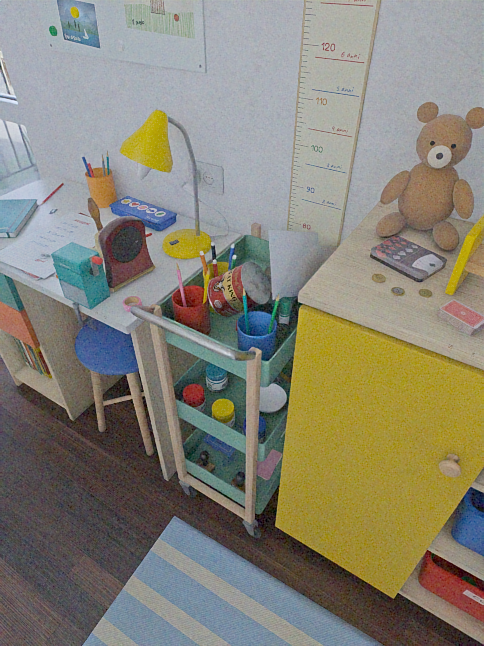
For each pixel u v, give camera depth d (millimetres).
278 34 920
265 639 1137
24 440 1593
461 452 729
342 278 762
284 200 1143
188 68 1067
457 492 789
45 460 1532
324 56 890
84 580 1245
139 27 1075
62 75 1316
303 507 1133
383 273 773
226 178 1204
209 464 1369
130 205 1346
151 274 1121
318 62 902
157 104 1188
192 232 1237
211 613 1181
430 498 839
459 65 784
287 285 936
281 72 961
